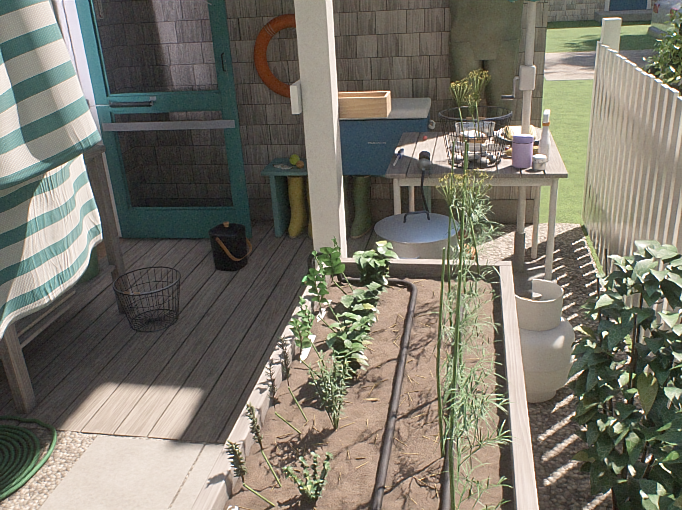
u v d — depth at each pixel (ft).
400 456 4.218
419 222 8.676
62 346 10.658
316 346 5.513
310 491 3.639
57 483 7.755
